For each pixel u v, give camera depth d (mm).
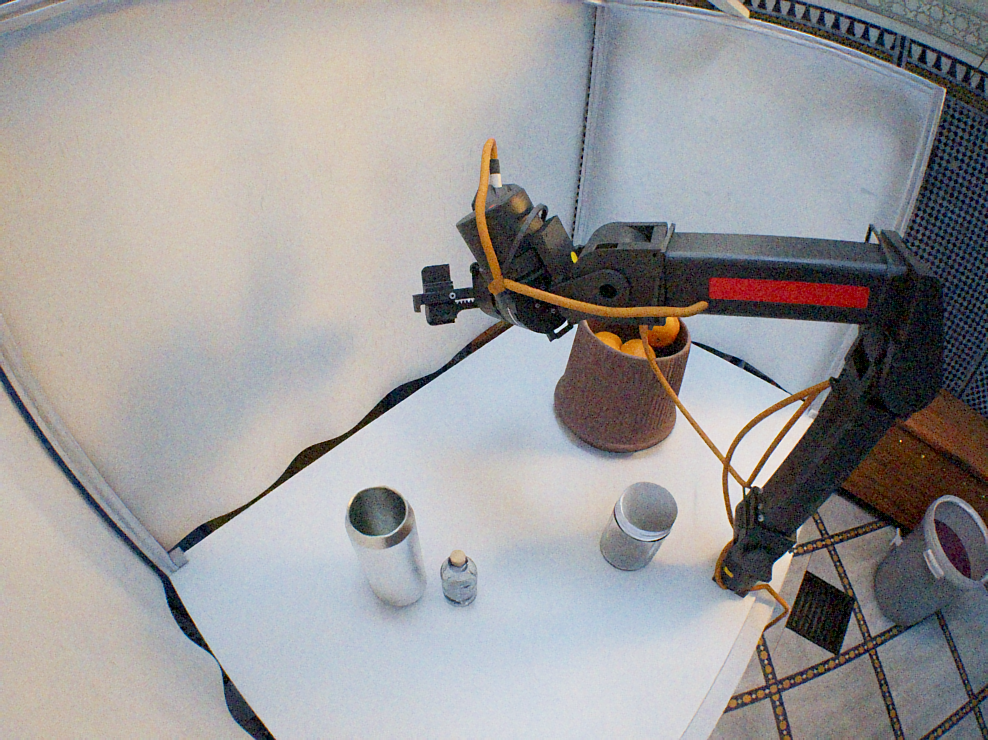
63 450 303
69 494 311
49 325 285
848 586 1159
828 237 610
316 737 344
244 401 513
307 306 533
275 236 459
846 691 868
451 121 567
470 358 828
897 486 1227
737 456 661
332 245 525
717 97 622
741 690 955
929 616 978
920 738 647
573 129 787
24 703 80
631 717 375
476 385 774
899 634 964
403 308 685
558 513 587
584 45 686
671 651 433
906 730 689
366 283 608
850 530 1337
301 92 391
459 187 646
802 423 715
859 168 515
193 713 251
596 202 911
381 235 592
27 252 244
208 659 368
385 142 517
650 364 538
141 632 268
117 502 372
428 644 444
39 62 178
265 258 467
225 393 482
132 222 318
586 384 626
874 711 783
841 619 1122
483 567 524
